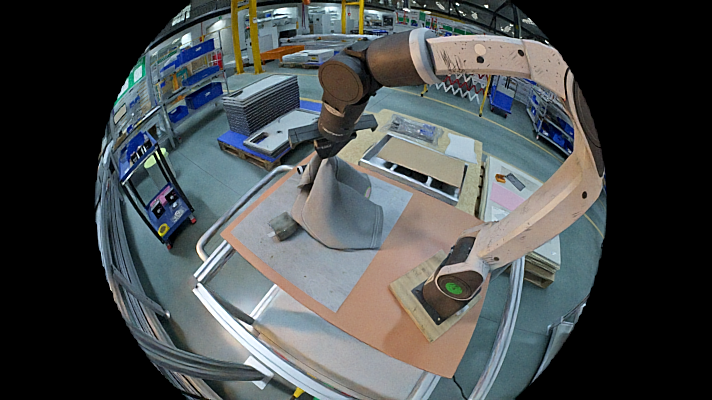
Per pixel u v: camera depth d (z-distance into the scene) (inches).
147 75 62.60
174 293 42.52
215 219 61.08
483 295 14.71
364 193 20.68
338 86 8.38
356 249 18.07
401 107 114.87
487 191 56.69
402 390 14.82
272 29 219.46
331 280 16.18
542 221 5.69
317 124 13.08
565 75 2.49
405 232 19.25
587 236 51.76
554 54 2.17
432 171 52.93
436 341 12.64
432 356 11.86
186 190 70.09
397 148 59.22
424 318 13.53
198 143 94.00
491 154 87.39
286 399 29.28
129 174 31.50
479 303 14.29
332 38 204.61
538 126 106.57
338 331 19.56
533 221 6.06
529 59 3.22
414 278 15.74
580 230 55.02
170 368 9.30
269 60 226.89
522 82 131.52
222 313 13.84
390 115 81.27
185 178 75.05
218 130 101.58
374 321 14.02
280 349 17.80
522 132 110.78
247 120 75.99
